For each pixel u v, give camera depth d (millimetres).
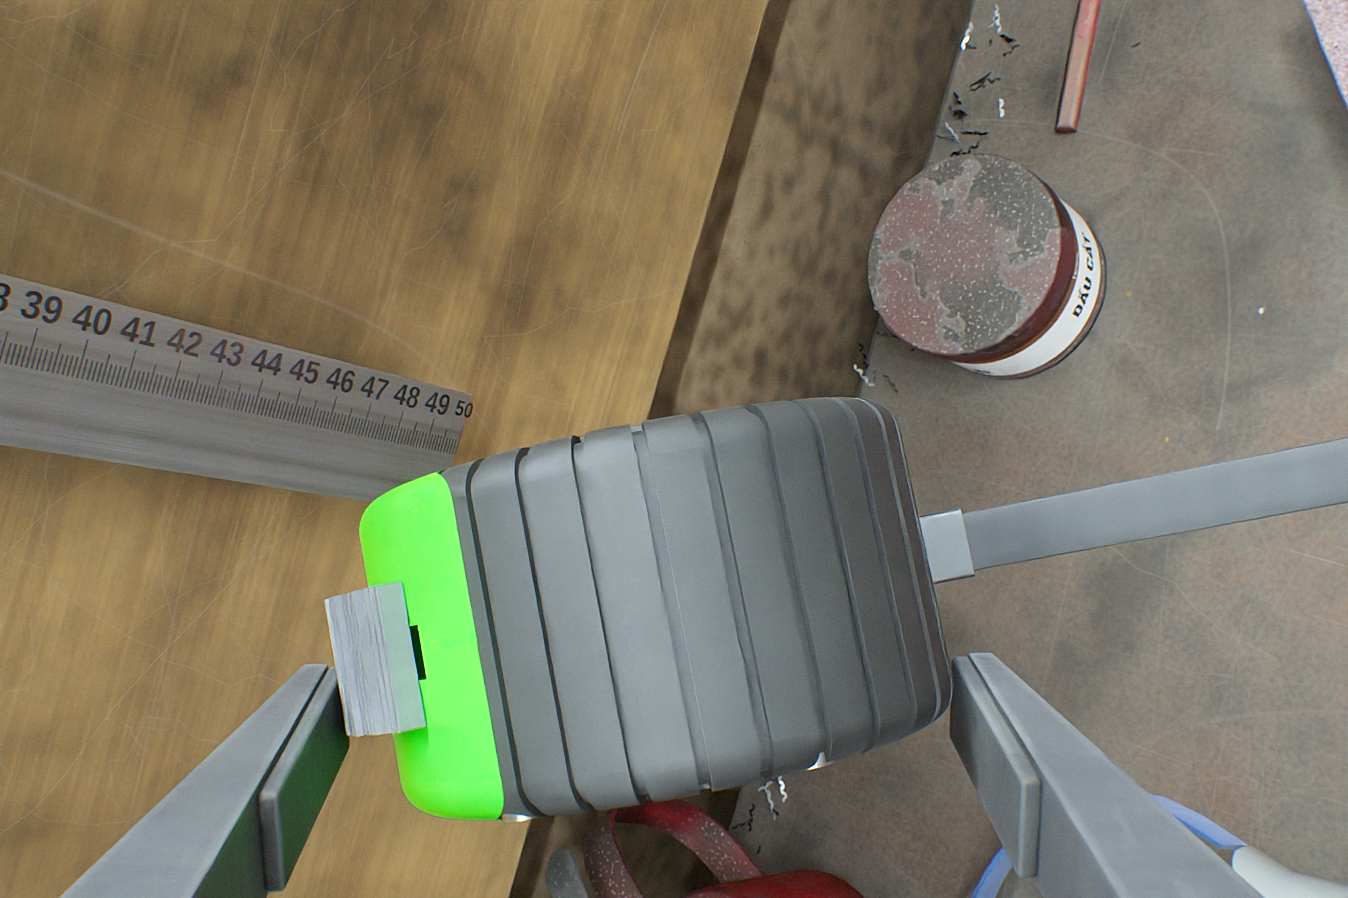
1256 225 469
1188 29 494
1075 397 497
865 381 547
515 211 368
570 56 370
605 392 414
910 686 147
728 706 136
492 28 347
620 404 420
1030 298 459
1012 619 498
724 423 141
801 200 528
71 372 257
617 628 137
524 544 140
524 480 141
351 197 326
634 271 411
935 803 505
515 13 352
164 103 285
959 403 524
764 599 138
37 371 252
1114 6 512
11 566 283
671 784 135
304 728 149
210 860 121
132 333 264
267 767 139
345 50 315
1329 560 440
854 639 143
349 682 156
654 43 394
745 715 136
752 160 499
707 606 137
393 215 337
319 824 365
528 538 141
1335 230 454
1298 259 459
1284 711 441
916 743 513
